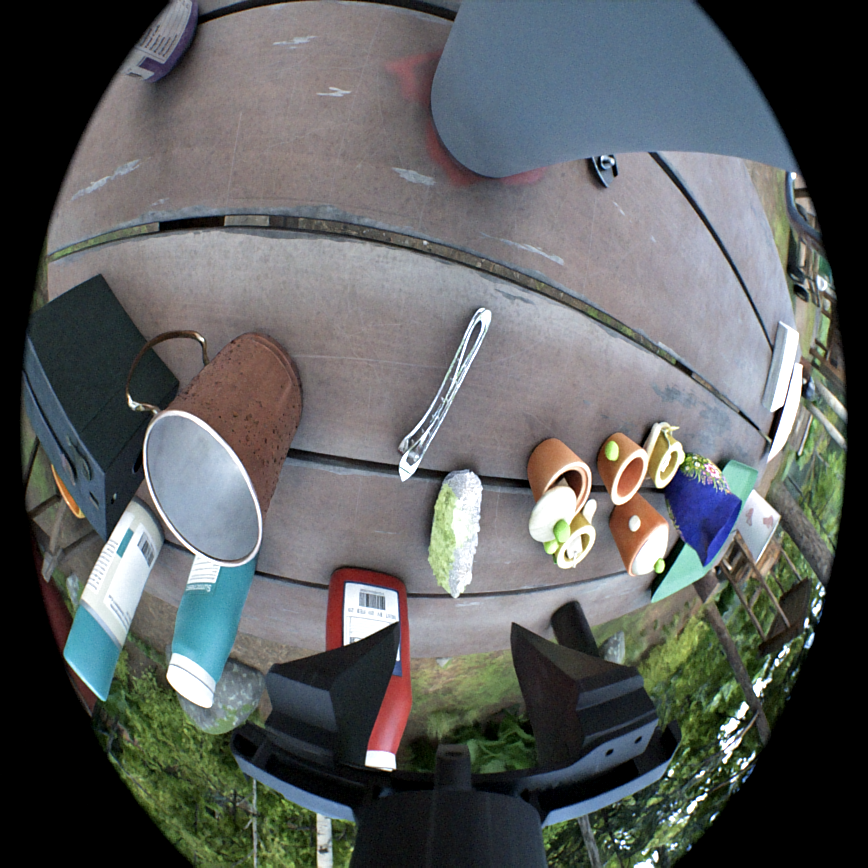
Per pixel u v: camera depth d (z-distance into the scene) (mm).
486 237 192
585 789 56
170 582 281
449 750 66
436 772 54
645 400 276
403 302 202
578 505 253
